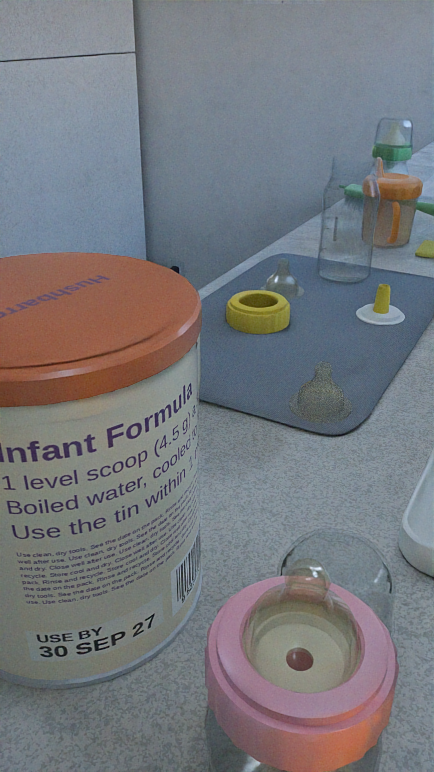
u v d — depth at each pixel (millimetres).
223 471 429
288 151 1846
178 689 290
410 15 1556
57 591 261
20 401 214
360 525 384
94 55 1768
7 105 1541
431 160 1368
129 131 1968
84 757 263
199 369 454
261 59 1770
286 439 462
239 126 1883
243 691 188
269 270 750
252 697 186
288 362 551
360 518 390
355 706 184
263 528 382
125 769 259
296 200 1898
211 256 2124
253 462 438
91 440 231
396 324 619
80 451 231
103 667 289
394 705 284
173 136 2000
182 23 1832
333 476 425
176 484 273
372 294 689
